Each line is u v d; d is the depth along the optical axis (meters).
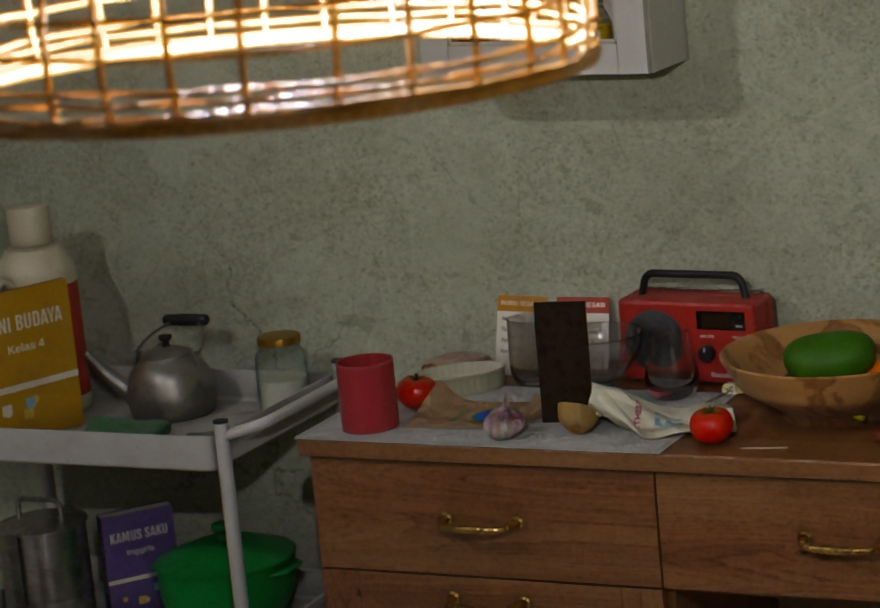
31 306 3.813
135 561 3.983
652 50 3.512
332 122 1.198
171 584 3.822
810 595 3.264
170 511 4.000
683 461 3.273
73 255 4.093
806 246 3.638
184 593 3.811
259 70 3.896
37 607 3.886
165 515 3.997
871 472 3.183
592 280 3.771
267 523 4.072
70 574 3.899
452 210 3.829
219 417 3.887
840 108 3.574
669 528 3.315
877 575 3.224
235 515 3.609
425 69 1.220
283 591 3.865
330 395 3.864
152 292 4.054
